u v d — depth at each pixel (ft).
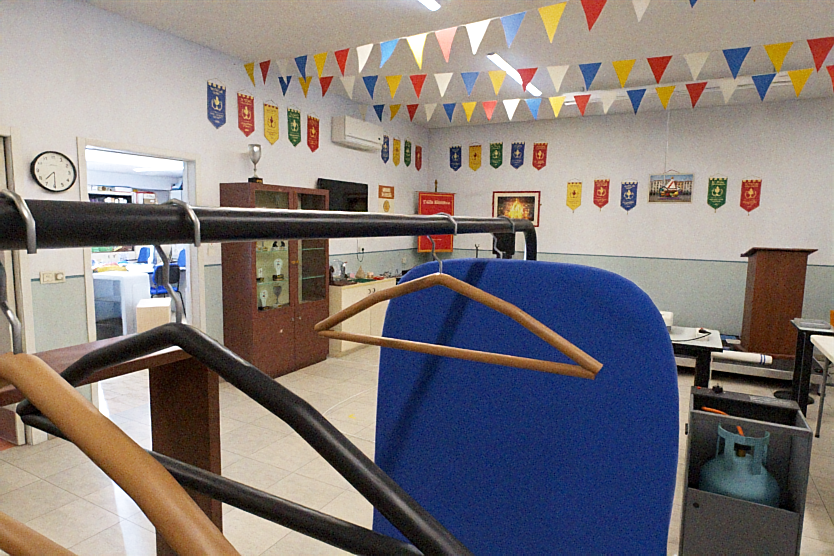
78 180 11.669
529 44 13.755
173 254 34.993
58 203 0.843
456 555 0.794
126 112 12.531
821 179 19.008
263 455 10.920
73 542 7.910
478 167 25.360
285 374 16.565
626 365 2.531
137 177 33.595
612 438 2.597
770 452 7.606
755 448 6.971
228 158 15.343
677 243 21.484
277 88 16.902
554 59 14.978
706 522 7.119
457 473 3.047
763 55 14.305
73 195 11.598
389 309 3.182
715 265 20.895
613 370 2.563
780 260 16.958
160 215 0.989
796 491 6.902
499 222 2.712
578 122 22.930
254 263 14.879
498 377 2.863
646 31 12.682
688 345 8.814
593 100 17.832
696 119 20.742
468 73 13.716
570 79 17.030
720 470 7.228
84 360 1.229
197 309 14.821
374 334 20.466
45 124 11.003
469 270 2.899
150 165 27.564
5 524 0.896
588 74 12.506
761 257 17.122
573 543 2.747
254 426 12.429
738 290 20.592
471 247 25.957
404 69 16.234
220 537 0.642
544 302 2.698
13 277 10.882
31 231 0.768
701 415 7.026
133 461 0.683
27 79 10.653
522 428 2.824
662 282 21.894
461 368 2.968
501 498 2.925
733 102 19.796
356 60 15.403
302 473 10.178
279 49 14.524
